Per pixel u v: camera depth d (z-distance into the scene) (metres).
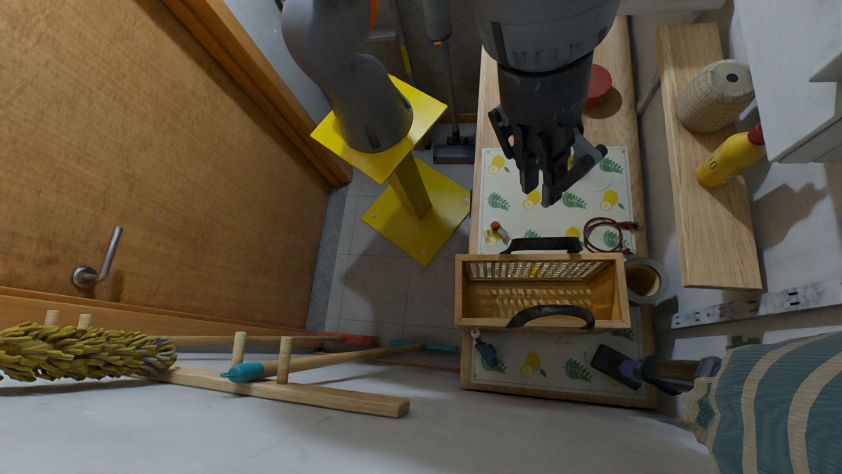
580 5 0.205
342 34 0.731
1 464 0.168
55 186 0.711
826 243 0.353
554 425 0.434
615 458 0.303
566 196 0.815
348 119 0.988
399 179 1.354
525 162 0.378
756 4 0.336
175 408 0.320
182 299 1.029
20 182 0.656
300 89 1.408
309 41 0.719
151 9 0.888
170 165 0.969
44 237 0.697
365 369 1.043
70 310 0.650
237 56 1.100
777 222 0.419
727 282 0.429
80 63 0.742
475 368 0.747
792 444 0.110
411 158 1.331
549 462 0.274
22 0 0.642
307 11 0.693
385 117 0.993
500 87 0.294
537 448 0.314
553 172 0.351
